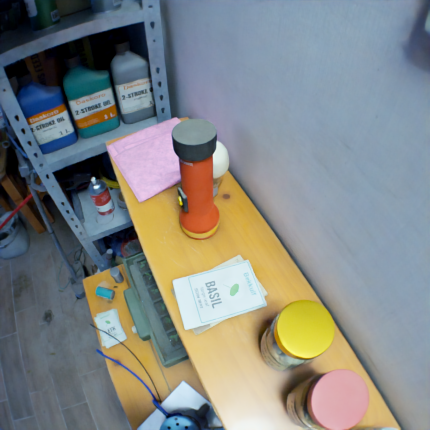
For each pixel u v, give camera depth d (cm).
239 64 36.3
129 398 73.7
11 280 187.4
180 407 71.3
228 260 42.5
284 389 31.9
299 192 35.7
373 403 29.8
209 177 36.3
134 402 73.1
